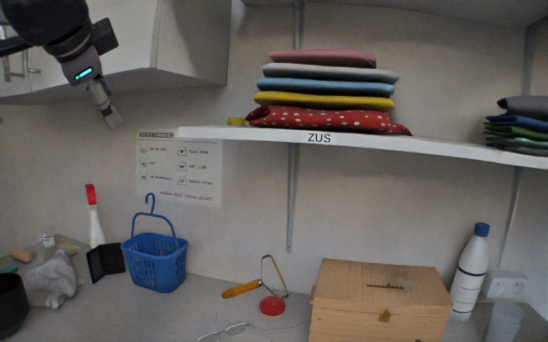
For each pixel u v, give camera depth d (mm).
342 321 561
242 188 795
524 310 610
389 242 726
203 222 845
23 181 1079
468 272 586
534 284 631
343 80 471
